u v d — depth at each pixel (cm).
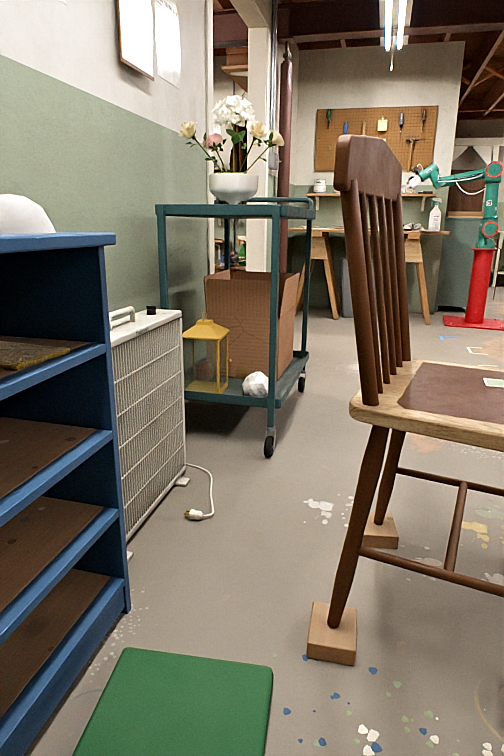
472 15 309.1
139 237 172.4
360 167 75.7
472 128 659.2
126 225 162.9
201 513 134.3
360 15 324.4
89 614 89.6
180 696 80.1
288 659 91.5
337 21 328.7
